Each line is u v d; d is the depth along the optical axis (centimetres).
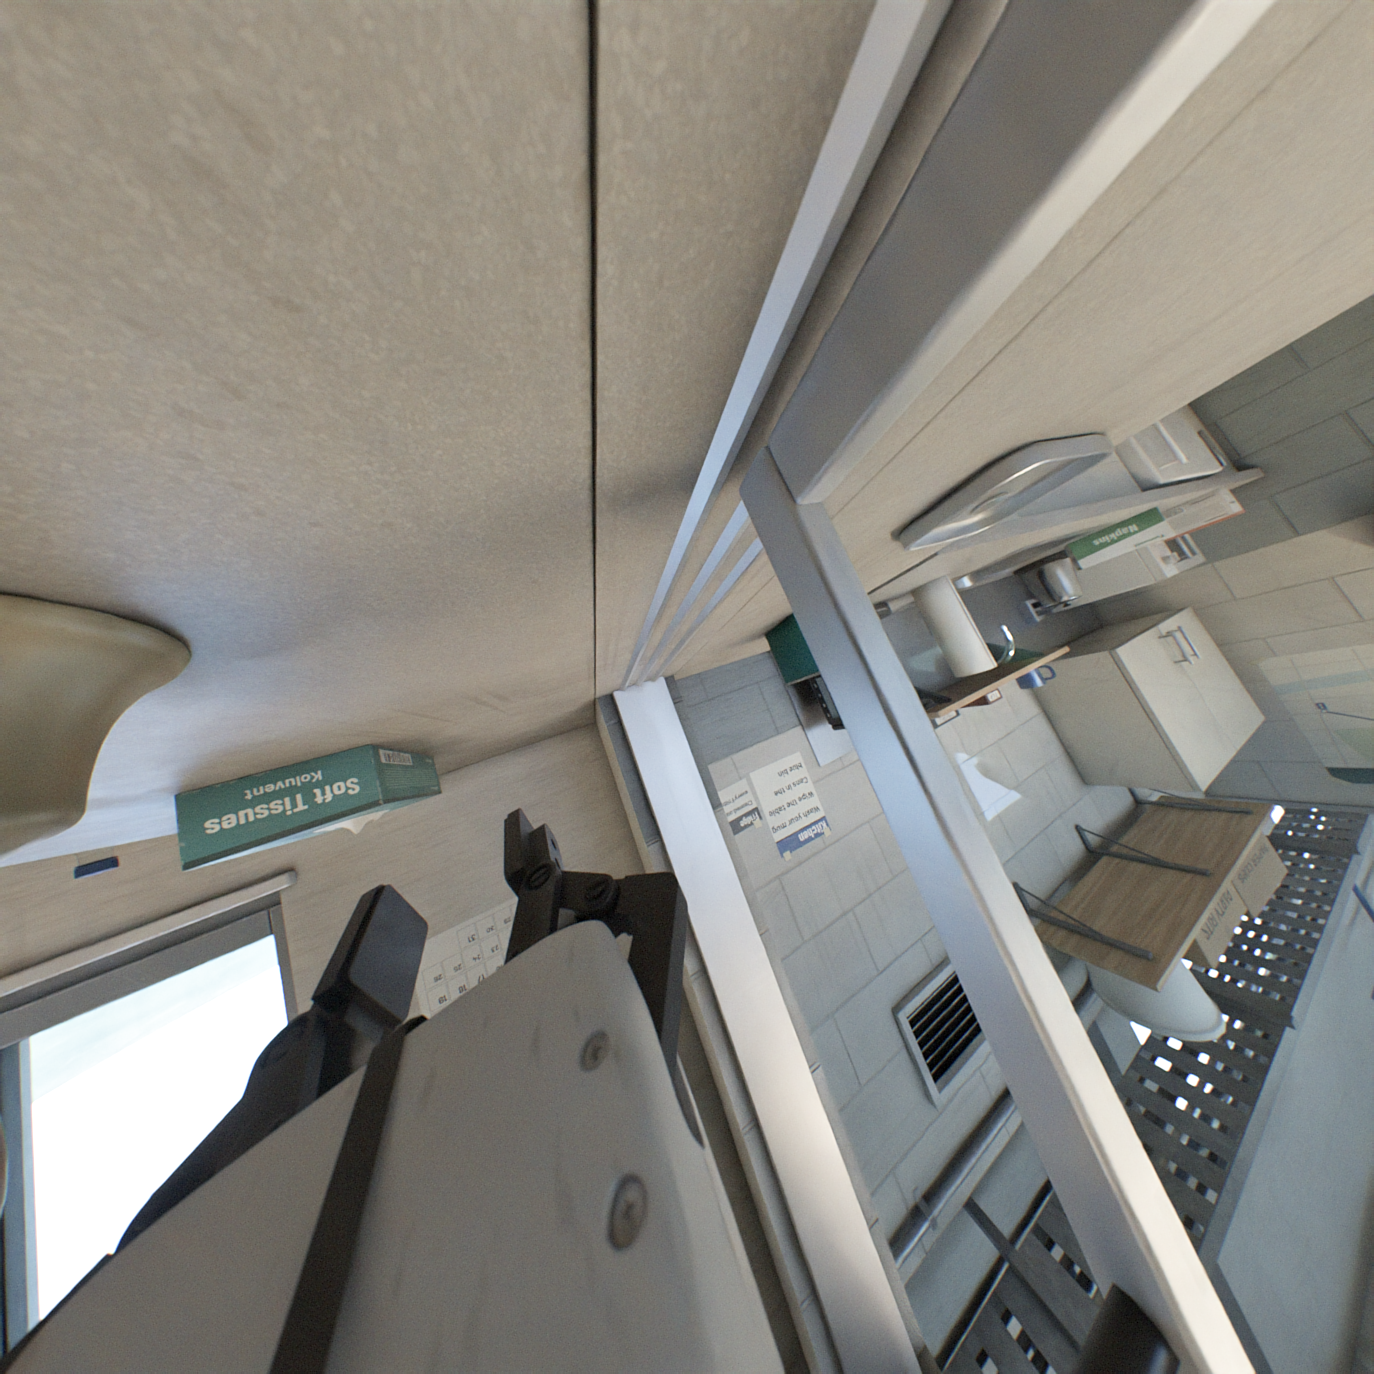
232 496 7.2
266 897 75.4
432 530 9.9
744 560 19.9
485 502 9.7
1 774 7.5
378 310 5.4
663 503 12.5
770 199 5.7
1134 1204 7.1
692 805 49.5
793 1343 70.9
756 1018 44.4
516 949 8.6
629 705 50.8
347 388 6.2
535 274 5.6
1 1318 55.0
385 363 6.0
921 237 5.6
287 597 10.5
